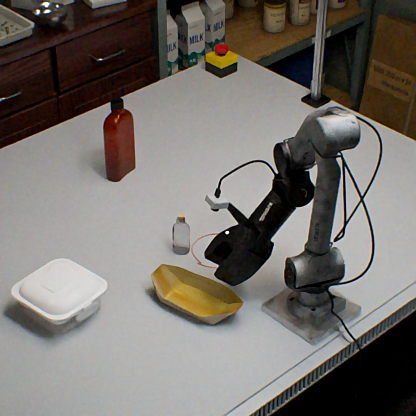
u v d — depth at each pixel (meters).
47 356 2.063
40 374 2.022
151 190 2.536
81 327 2.132
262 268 2.291
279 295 2.188
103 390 1.988
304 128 1.953
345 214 1.990
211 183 2.562
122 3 3.000
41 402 1.962
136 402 1.963
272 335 2.114
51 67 2.888
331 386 2.643
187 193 2.526
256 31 3.660
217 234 2.154
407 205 2.488
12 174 2.591
